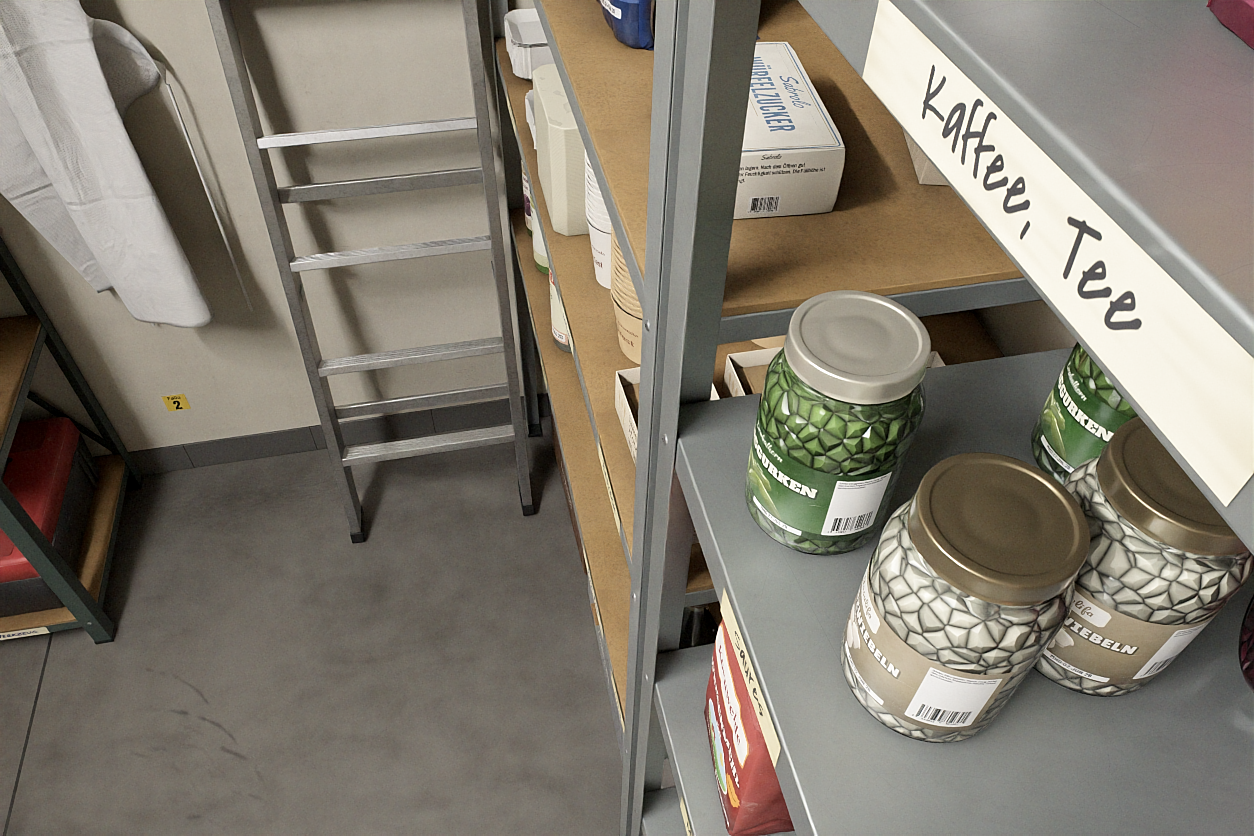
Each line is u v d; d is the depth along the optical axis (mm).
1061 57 206
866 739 447
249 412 2182
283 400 2177
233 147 1696
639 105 770
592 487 1379
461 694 1869
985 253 635
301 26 1566
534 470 2278
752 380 981
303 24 1564
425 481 2249
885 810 424
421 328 2105
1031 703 461
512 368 1921
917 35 229
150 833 1676
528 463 2293
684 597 789
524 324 2113
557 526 2161
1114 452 398
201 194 1751
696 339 563
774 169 630
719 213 496
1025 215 197
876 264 625
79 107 1462
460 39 1639
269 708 1843
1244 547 377
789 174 635
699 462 567
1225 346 150
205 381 2085
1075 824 421
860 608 432
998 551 363
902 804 426
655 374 617
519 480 2147
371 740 1801
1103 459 405
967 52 210
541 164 1244
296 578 2054
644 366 640
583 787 1744
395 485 2239
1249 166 176
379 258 1717
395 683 1884
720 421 591
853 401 432
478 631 1969
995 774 436
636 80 800
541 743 1801
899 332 449
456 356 1873
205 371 2064
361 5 1561
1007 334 1084
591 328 1086
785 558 519
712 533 530
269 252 1875
